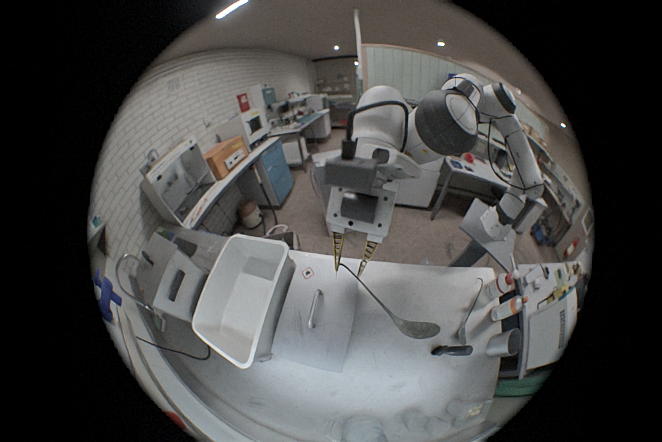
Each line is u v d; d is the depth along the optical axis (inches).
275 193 69.84
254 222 70.11
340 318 12.09
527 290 15.21
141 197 19.22
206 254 21.19
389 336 13.32
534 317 9.47
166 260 8.43
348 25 29.08
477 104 5.06
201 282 12.49
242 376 10.05
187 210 32.45
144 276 6.99
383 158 7.03
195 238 23.90
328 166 4.90
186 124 29.61
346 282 14.17
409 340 12.70
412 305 15.10
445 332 12.38
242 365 7.81
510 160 45.09
